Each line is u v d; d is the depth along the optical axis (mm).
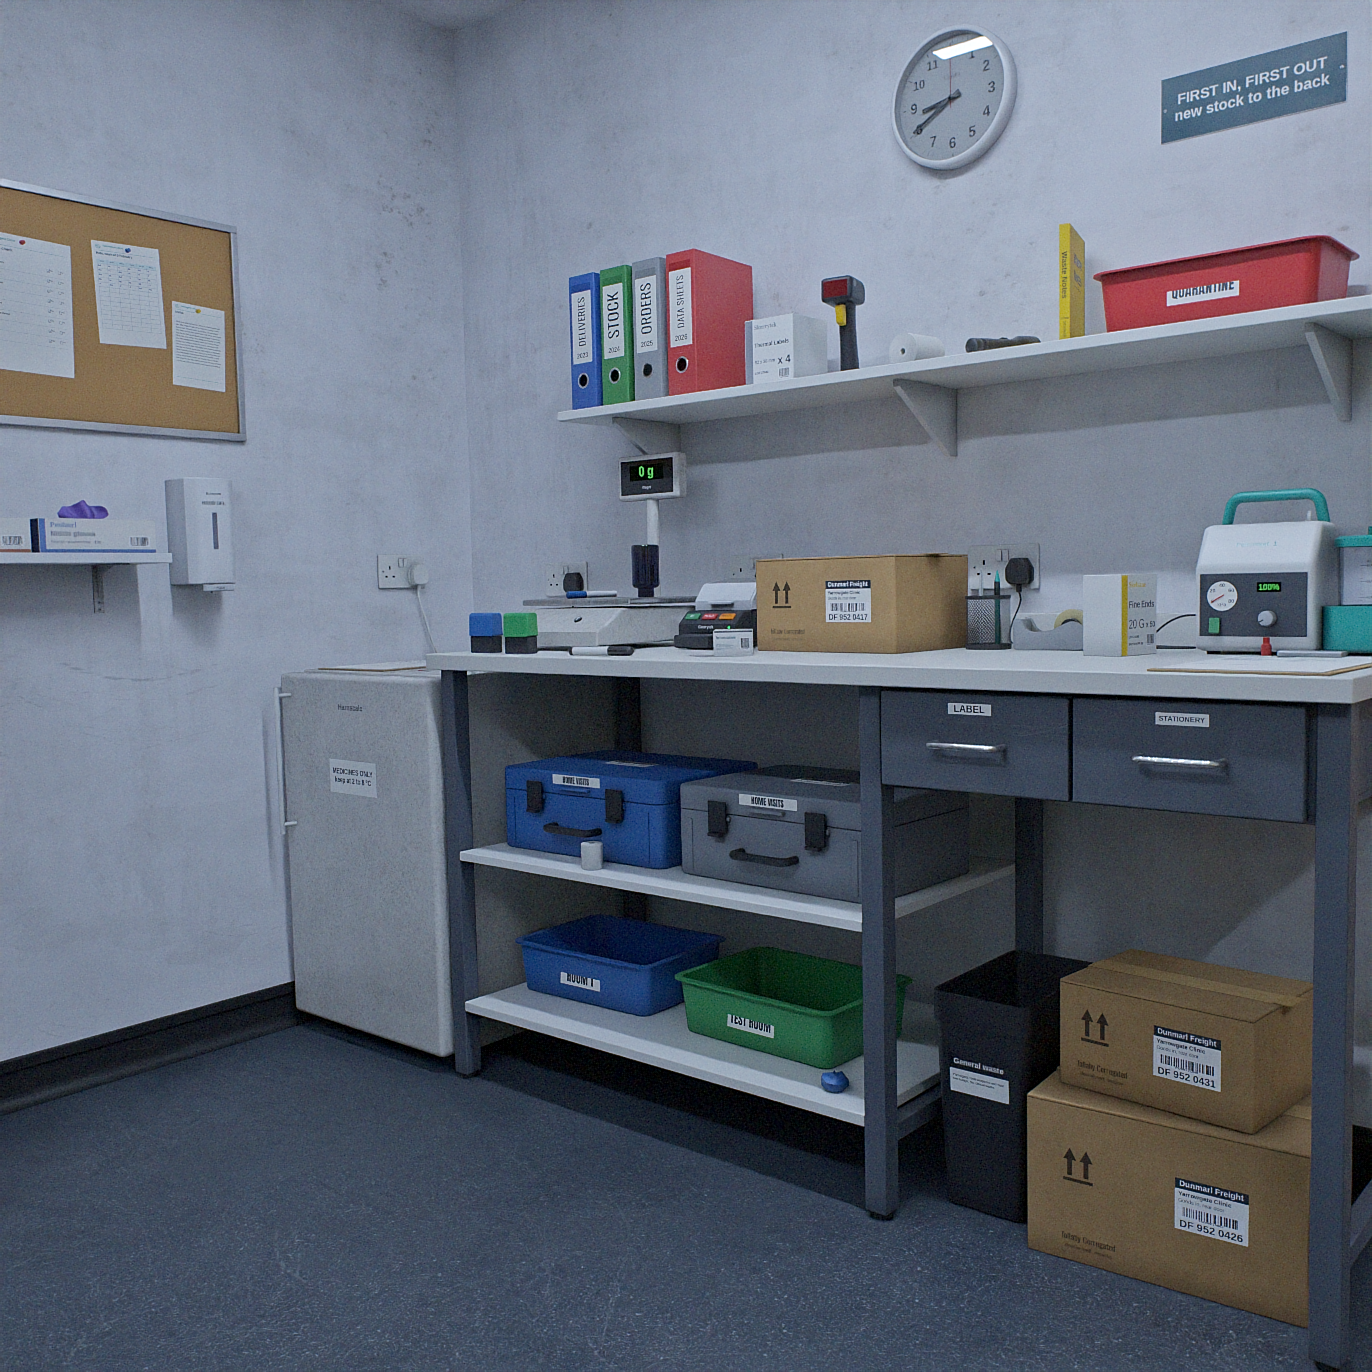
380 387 3350
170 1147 2504
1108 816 2482
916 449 2688
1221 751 1729
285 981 3197
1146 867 2442
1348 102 2134
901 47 2644
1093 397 2442
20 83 2667
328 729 3008
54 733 2760
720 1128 2533
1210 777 1741
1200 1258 1897
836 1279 1976
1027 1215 2134
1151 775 1792
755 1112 2606
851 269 2756
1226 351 2247
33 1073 2748
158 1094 2772
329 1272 2030
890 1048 2135
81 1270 2054
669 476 2919
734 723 3045
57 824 2771
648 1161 2395
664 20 3028
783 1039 2407
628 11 3095
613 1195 2265
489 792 2901
